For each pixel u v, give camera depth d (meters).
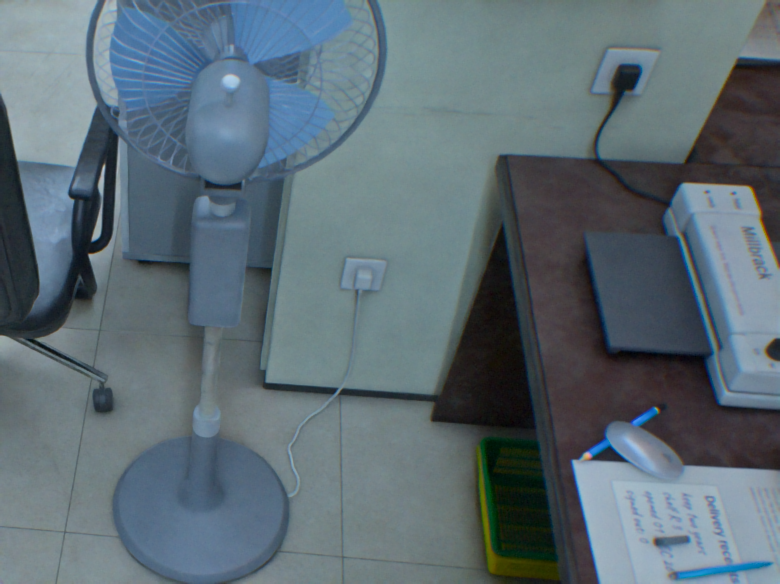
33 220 2.229
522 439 2.221
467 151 1.893
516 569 2.128
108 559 2.215
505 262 2.008
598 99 1.779
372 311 2.245
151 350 2.575
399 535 2.232
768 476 1.404
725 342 1.467
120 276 2.737
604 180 1.787
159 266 2.756
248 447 2.386
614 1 1.640
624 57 1.703
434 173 1.940
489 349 2.203
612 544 1.346
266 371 2.455
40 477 2.350
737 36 1.661
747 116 1.884
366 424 2.417
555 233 1.710
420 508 2.272
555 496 1.399
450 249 2.081
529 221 1.729
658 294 1.570
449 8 1.681
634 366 1.532
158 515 2.226
